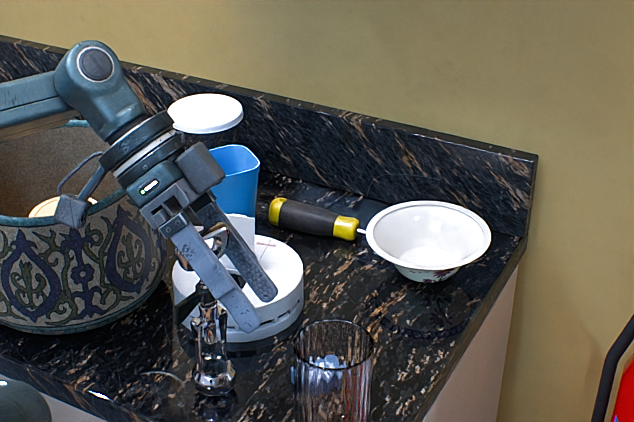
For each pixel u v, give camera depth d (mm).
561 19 963
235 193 1027
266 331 937
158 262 964
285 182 1196
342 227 1072
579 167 1032
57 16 1293
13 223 854
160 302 989
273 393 872
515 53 1005
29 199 1042
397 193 1139
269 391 875
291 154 1187
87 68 754
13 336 940
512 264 1063
